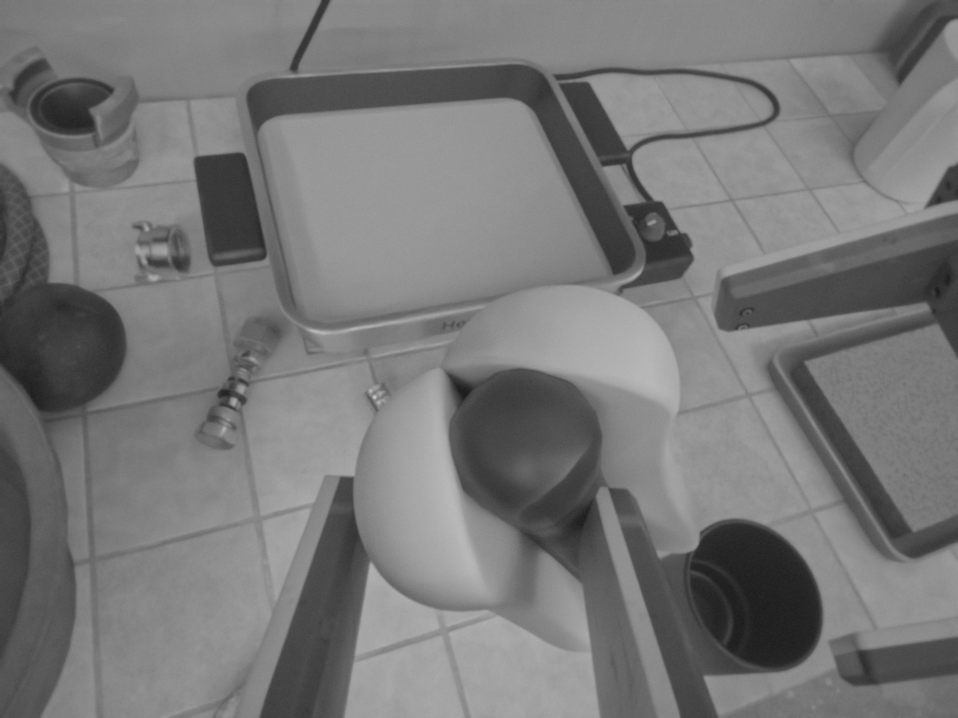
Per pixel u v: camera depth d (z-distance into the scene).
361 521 0.104
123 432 0.450
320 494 0.123
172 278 0.499
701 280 0.610
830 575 0.486
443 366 0.115
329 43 0.614
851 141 0.756
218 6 0.554
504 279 0.518
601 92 0.722
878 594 0.485
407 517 0.094
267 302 0.520
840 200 0.700
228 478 0.447
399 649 0.412
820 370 0.549
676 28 0.728
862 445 0.519
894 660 0.119
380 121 0.582
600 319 0.100
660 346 0.101
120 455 0.442
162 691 0.380
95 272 0.508
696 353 0.567
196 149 0.587
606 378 0.094
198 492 0.439
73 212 0.532
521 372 0.097
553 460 0.087
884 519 0.510
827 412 0.539
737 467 0.518
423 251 0.518
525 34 0.673
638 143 0.680
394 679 0.404
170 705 0.378
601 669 0.114
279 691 0.084
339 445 0.472
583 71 0.724
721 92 0.759
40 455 0.311
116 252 0.519
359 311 0.481
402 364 0.513
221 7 0.555
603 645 0.114
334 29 0.604
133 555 0.413
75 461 0.436
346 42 0.619
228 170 0.487
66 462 0.434
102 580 0.404
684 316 0.585
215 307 0.510
